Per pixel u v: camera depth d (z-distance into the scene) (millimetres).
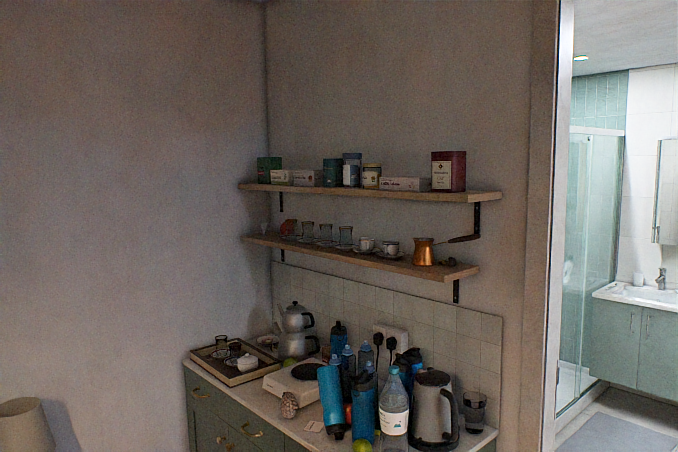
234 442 1999
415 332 1893
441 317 1793
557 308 1539
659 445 3006
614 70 3549
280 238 2333
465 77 1633
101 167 1995
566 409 3271
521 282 1556
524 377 1565
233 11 2335
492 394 1663
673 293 3339
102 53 1959
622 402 3561
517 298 1572
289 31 2307
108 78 1983
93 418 2057
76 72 1902
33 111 1815
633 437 3103
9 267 1806
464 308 1715
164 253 2207
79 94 1916
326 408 1628
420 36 1752
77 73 1904
